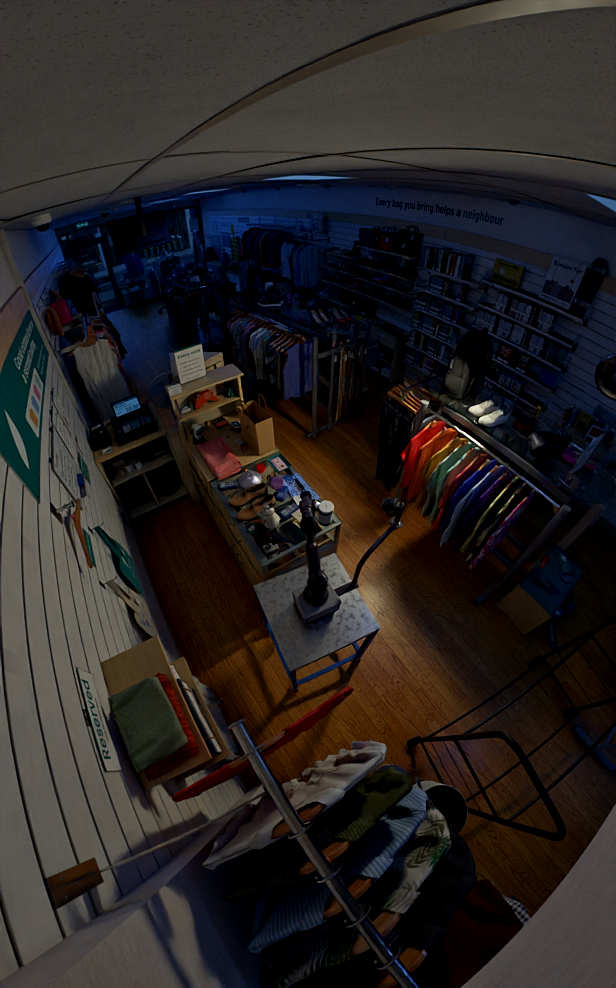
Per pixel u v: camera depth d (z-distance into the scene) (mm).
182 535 3099
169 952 234
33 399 1403
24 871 242
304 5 108
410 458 2410
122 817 529
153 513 3290
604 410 2525
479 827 1392
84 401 3172
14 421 1069
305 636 1669
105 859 390
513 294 2865
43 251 3381
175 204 7887
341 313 3354
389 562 2842
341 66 205
